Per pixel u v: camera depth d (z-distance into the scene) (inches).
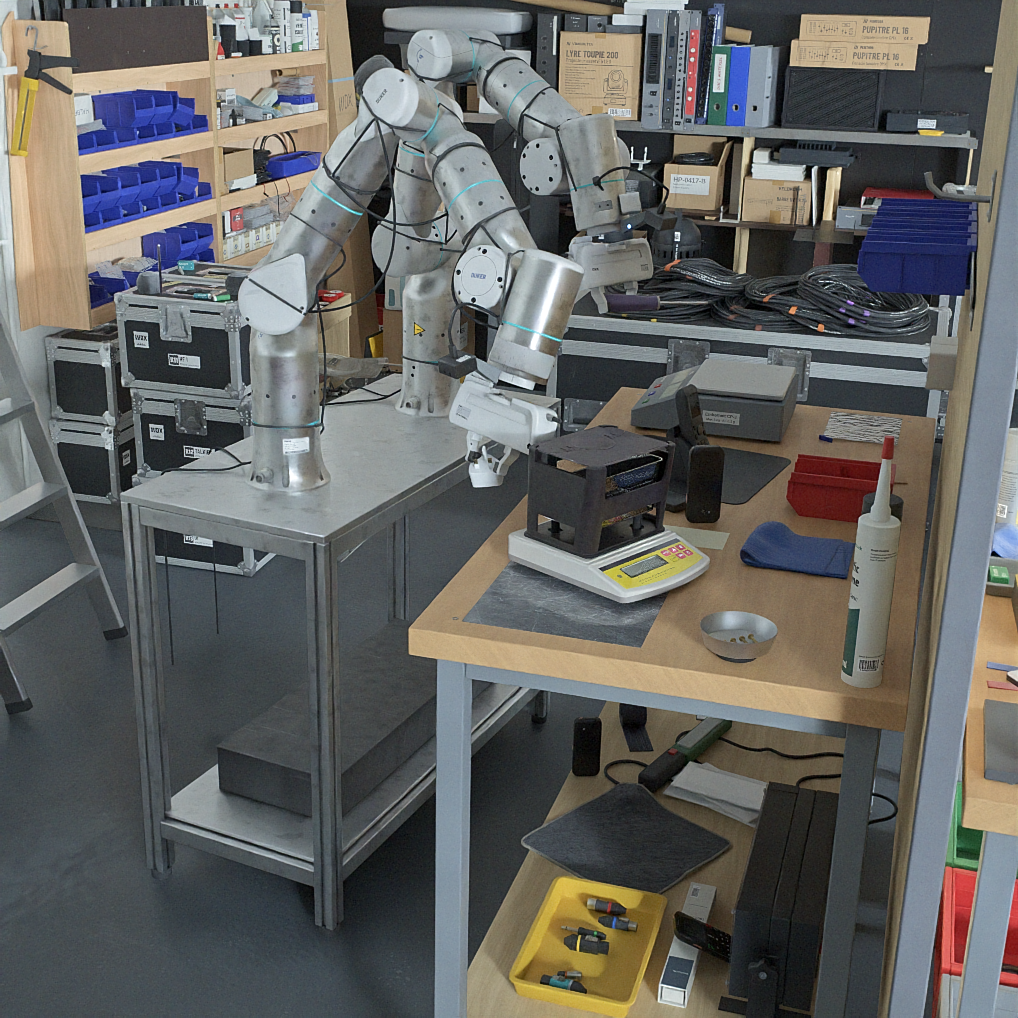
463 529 189.02
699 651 74.82
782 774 115.72
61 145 178.77
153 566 106.92
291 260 97.78
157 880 115.21
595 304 182.04
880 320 169.80
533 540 83.73
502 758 134.17
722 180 252.99
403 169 115.46
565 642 75.46
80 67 177.54
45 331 190.18
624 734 121.03
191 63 202.67
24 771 130.26
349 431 119.73
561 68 248.35
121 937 108.42
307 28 238.87
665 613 79.18
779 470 102.43
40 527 186.36
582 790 112.75
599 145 99.90
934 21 239.64
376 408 126.18
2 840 120.02
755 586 82.98
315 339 104.23
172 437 168.98
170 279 172.00
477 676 78.03
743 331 170.76
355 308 259.67
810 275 178.83
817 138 239.07
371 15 266.62
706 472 91.01
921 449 108.01
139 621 107.90
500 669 77.47
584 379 178.10
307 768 112.62
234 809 114.26
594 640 75.70
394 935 109.29
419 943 108.46
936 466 218.01
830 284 181.70
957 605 61.51
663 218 97.95
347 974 104.96
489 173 93.99
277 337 102.95
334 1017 100.66
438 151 94.55
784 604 80.69
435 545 183.54
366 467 111.17
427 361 122.79
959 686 62.65
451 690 78.56
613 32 244.27
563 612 78.94
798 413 116.26
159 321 163.87
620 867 102.85
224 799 115.60
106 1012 100.69
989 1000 69.37
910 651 75.40
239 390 164.01
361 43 268.86
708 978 92.00
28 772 130.11
